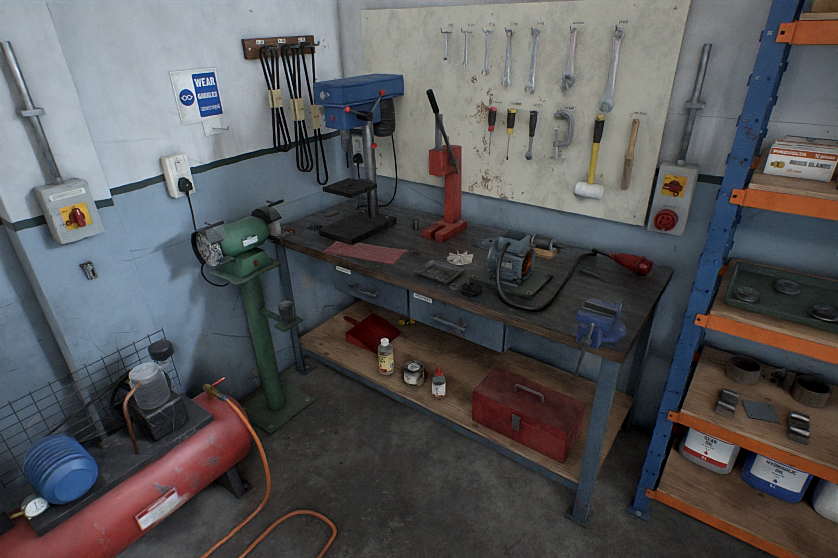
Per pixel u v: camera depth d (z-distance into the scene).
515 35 1.943
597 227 2.083
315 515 1.967
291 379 2.732
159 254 2.033
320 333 2.779
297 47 2.166
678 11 1.599
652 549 1.814
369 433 2.360
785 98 1.547
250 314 2.231
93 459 1.584
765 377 1.803
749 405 1.673
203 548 1.863
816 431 1.567
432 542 1.861
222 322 2.377
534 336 2.513
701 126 1.712
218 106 2.069
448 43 2.128
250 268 2.091
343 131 2.136
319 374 2.765
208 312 2.298
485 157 2.240
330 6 2.406
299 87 2.277
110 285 1.791
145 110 1.844
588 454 1.762
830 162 1.270
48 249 1.603
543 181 2.116
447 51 2.146
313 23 2.351
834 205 1.211
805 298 1.525
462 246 2.198
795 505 1.777
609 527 1.896
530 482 2.088
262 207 2.167
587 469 1.793
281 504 2.025
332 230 2.314
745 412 1.649
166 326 2.144
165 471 1.755
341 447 2.287
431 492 2.057
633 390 2.250
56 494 1.477
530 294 1.769
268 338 2.321
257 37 2.135
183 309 2.189
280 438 2.346
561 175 2.057
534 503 1.998
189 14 1.881
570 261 2.036
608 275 1.919
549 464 1.928
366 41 2.382
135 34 1.750
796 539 1.663
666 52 1.663
